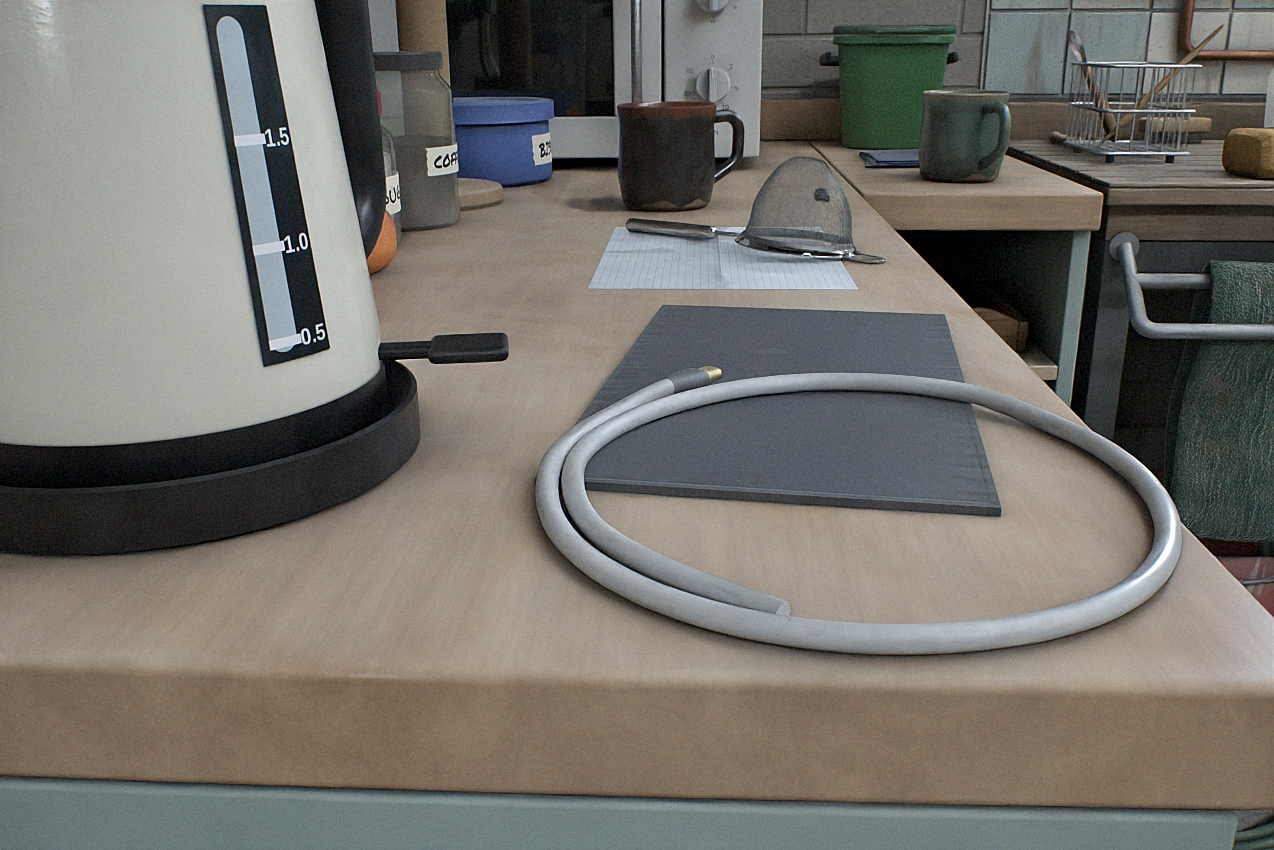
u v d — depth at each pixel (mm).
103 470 345
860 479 389
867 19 1621
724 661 283
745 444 424
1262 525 1204
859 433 434
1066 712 274
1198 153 1418
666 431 438
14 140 322
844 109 1528
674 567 317
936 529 357
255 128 348
